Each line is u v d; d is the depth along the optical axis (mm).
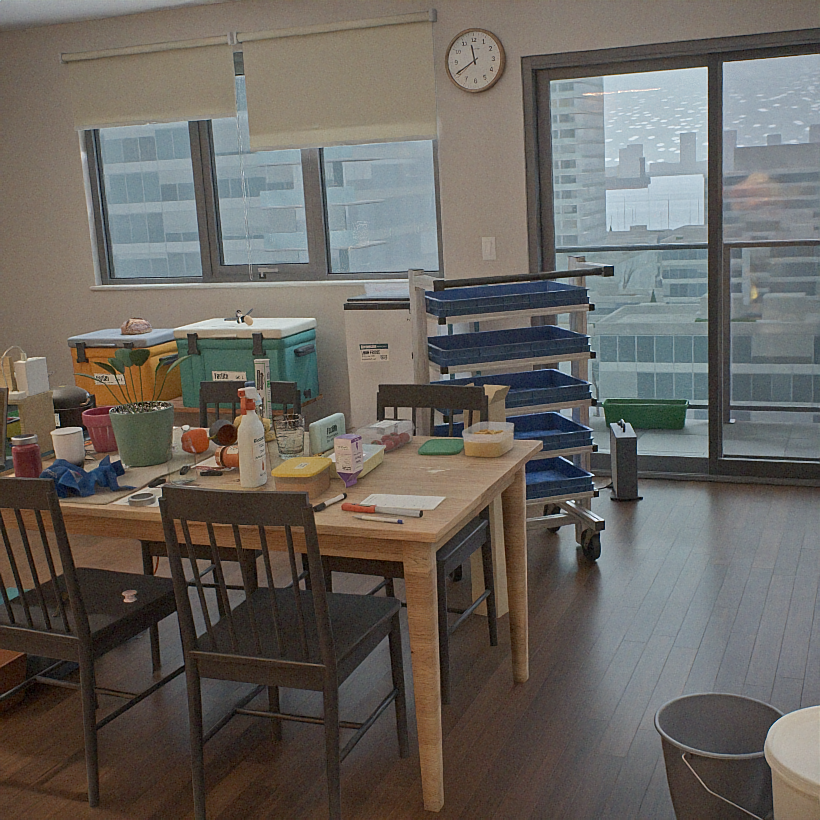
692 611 3943
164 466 3319
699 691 3348
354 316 5373
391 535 2615
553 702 3332
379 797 2877
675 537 4725
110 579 3262
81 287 6674
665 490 5406
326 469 3020
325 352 6145
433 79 5573
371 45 5661
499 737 3145
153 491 3057
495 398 3833
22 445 3266
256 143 6015
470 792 2875
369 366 5399
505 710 3300
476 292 4545
